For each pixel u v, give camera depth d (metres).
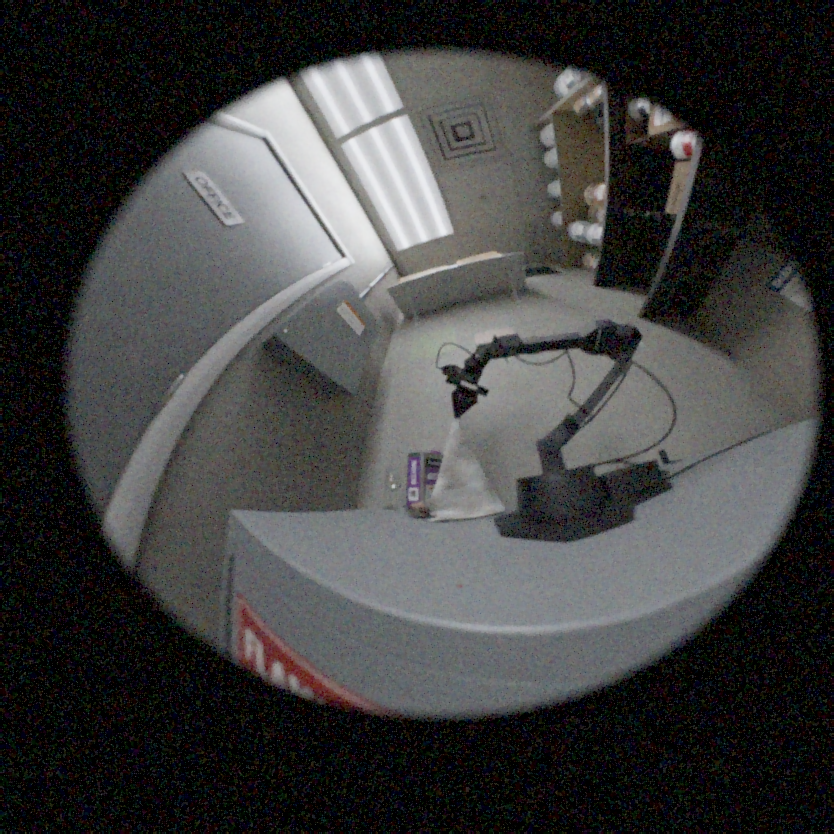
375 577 0.068
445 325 0.987
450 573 0.079
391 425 0.664
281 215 0.305
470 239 1.199
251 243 0.244
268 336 0.331
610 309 0.675
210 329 0.194
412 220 1.034
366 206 0.875
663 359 0.422
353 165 0.548
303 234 0.422
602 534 0.089
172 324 0.116
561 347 0.344
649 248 0.474
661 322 0.509
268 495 0.245
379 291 1.029
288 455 0.336
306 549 0.085
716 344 0.309
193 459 0.131
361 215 0.855
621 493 0.145
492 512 0.274
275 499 0.255
